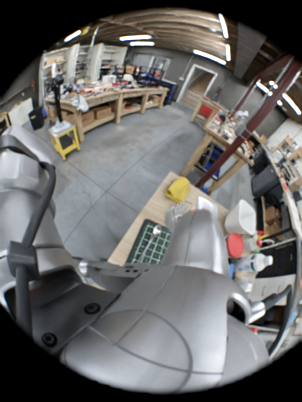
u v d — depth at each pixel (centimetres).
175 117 301.4
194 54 195.0
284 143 207.8
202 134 295.3
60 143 108.1
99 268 7.8
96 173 135.0
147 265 7.8
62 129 93.6
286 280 67.2
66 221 96.6
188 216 9.4
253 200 226.2
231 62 138.6
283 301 50.2
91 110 135.3
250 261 33.1
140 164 165.0
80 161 134.5
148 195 145.1
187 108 412.1
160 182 160.8
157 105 292.9
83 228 101.2
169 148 206.0
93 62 145.9
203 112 363.3
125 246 34.2
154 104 275.5
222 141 106.6
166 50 203.7
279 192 187.5
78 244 92.0
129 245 34.8
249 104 279.6
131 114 237.3
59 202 101.2
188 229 7.1
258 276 116.0
